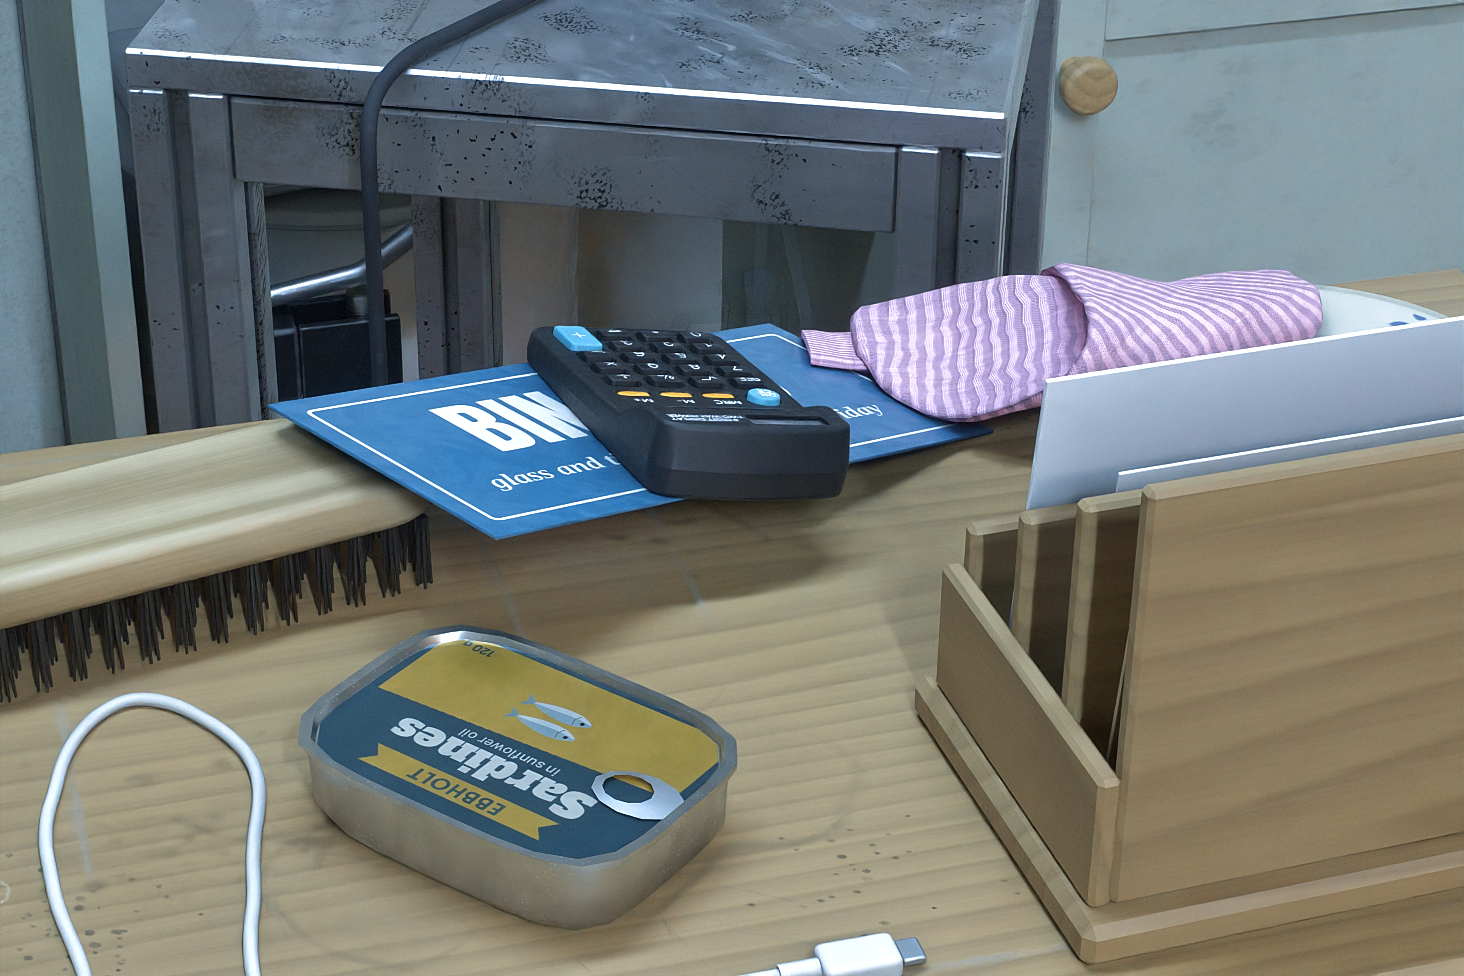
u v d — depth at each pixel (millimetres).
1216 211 1919
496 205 1702
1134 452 768
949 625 808
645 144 1176
